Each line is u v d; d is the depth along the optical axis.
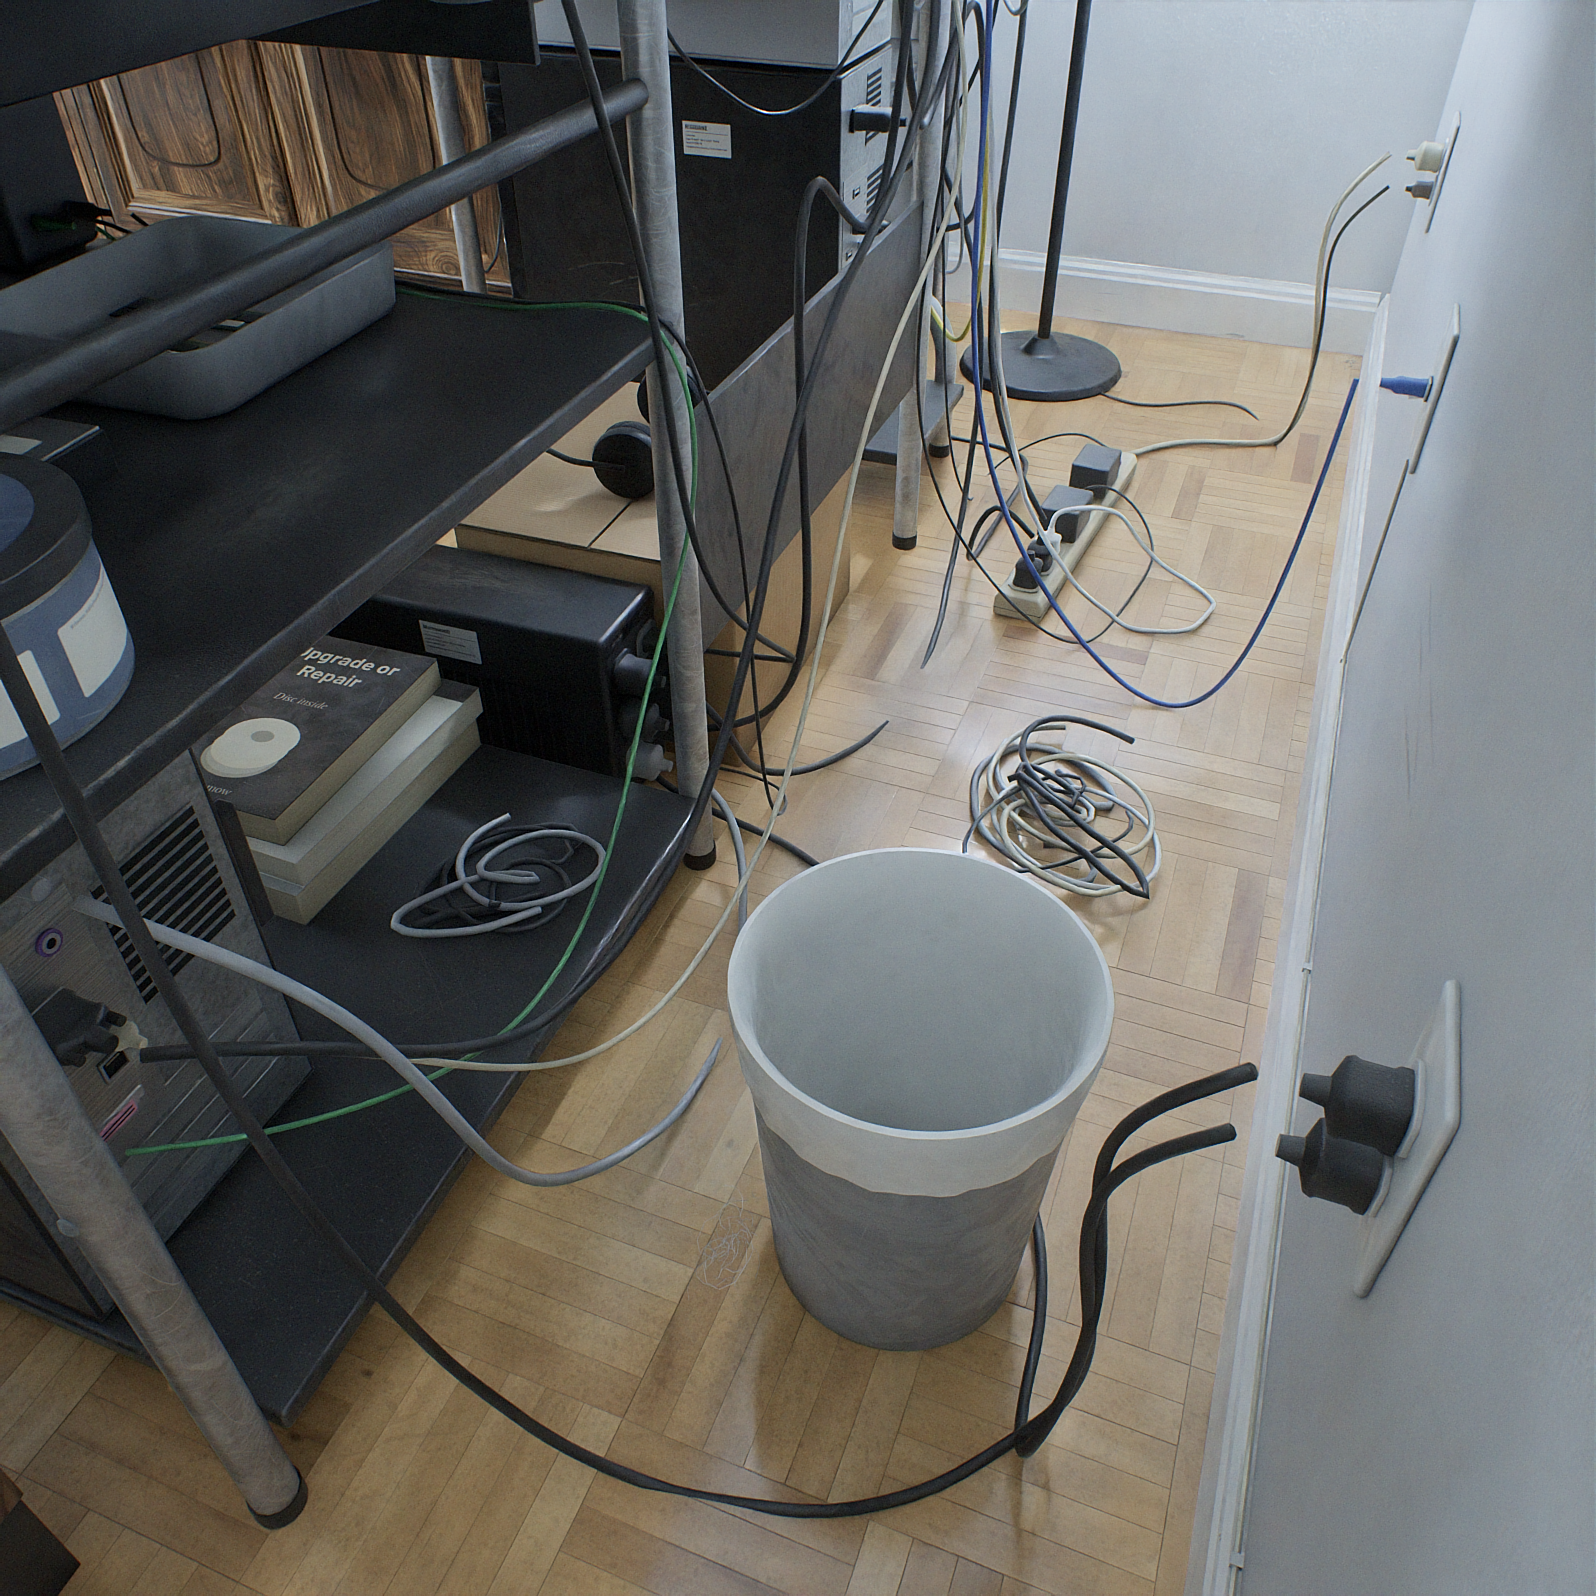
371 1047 0.594
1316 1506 0.503
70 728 0.477
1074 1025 0.719
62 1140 0.494
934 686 1.324
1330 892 0.913
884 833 1.153
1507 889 0.450
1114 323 2.083
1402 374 1.375
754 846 1.141
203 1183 0.765
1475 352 0.863
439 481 0.642
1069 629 1.285
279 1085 0.811
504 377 0.740
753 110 1.131
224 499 0.628
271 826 0.928
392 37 0.794
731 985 0.686
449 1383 0.779
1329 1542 0.470
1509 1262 0.353
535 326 0.799
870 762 1.230
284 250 0.505
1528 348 0.670
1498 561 0.610
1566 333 0.584
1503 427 0.686
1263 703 1.299
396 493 0.633
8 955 0.594
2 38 0.522
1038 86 1.930
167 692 0.507
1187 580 1.467
